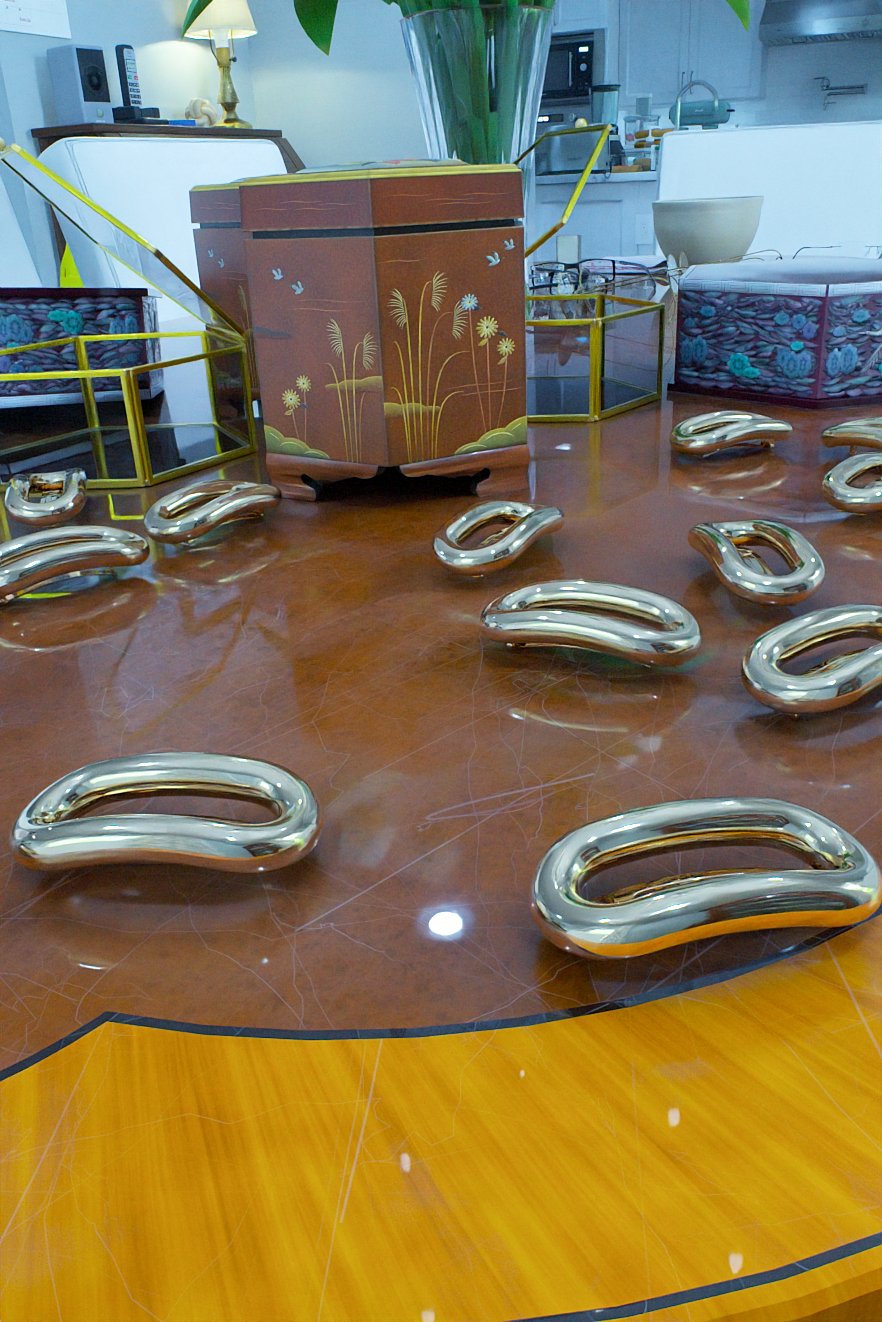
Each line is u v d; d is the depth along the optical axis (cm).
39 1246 15.4
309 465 50.9
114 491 55.5
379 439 48.0
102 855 22.1
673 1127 16.9
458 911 22.2
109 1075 18.5
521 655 34.0
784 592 35.0
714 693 30.9
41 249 239.5
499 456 50.8
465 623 36.7
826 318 63.9
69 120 229.6
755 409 67.0
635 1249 15.0
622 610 33.3
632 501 49.4
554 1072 18.1
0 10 218.8
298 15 101.4
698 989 19.8
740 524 40.7
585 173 61.4
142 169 138.8
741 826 21.7
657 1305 14.2
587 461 56.7
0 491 56.5
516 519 44.2
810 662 32.5
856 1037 18.5
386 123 293.1
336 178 44.2
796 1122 16.9
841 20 644.2
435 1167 16.4
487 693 31.6
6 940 22.0
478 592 39.4
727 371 70.0
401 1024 19.3
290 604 39.1
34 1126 17.5
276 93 302.3
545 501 50.0
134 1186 16.3
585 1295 14.4
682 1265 14.7
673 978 20.1
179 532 44.3
